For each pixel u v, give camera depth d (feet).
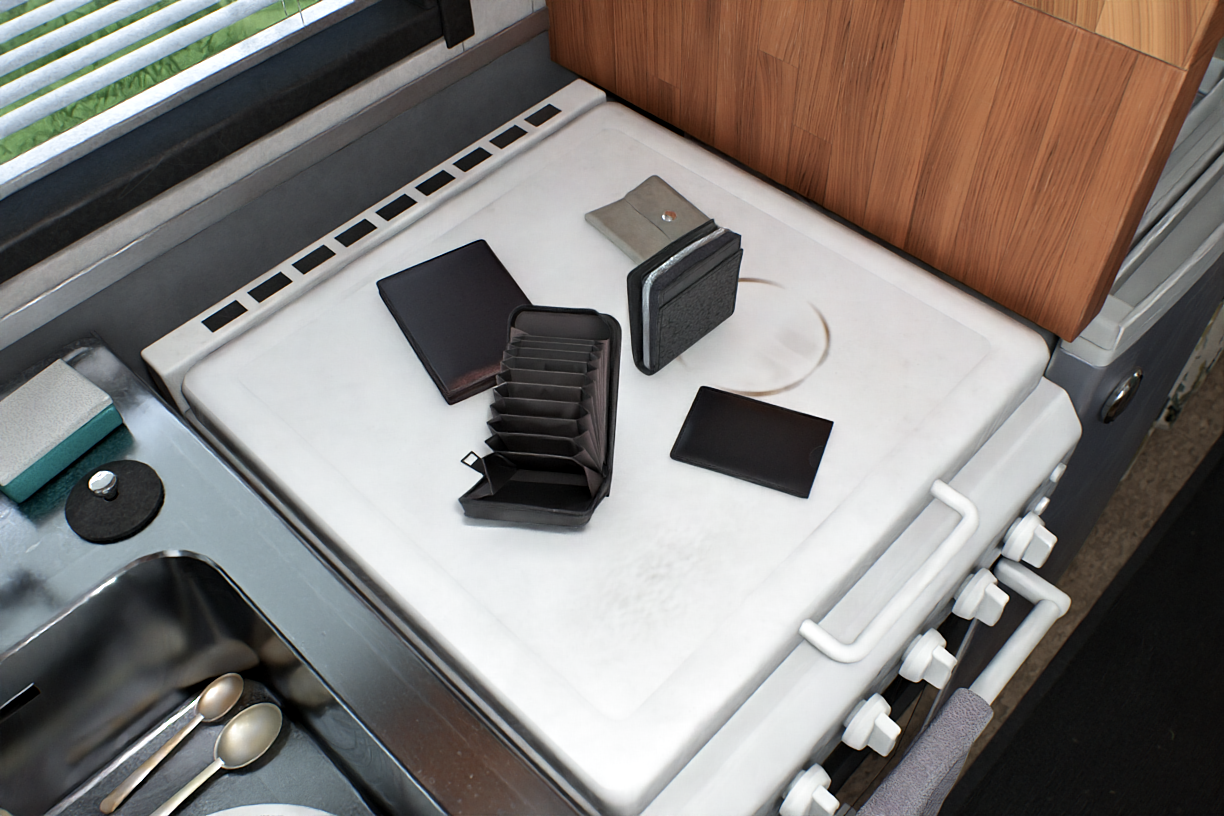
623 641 2.246
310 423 2.645
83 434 2.569
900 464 2.496
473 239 3.049
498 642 2.245
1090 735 5.053
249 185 3.010
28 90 2.498
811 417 2.586
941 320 2.790
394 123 3.300
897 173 2.851
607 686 2.184
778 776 2.294
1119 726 5.075
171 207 2.876
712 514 2.437
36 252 2.667
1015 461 2.706
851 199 3.028
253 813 2.475
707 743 2.251
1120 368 3.118
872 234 3.319
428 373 2.735
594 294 2.893
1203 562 5.615
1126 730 5.061
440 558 2.389
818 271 2.919
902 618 2.491
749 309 2.838
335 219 3.333
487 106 3.558
